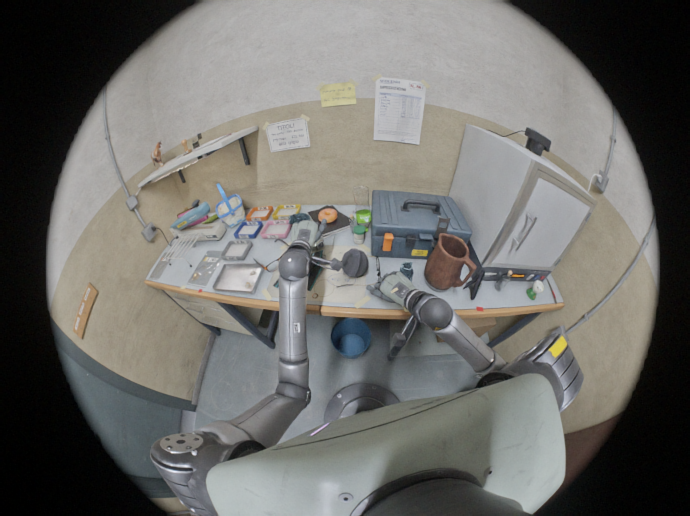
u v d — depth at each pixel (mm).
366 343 1301
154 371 643
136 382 453
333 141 745
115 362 337
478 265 609
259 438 177
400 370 1239
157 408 600
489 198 517
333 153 792
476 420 70
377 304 606
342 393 1108
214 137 676
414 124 647
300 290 407
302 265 407
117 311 446
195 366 1068
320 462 64
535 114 406
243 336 1407
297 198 996
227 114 593
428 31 279
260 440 175
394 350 1065
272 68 451
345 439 87
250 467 56
